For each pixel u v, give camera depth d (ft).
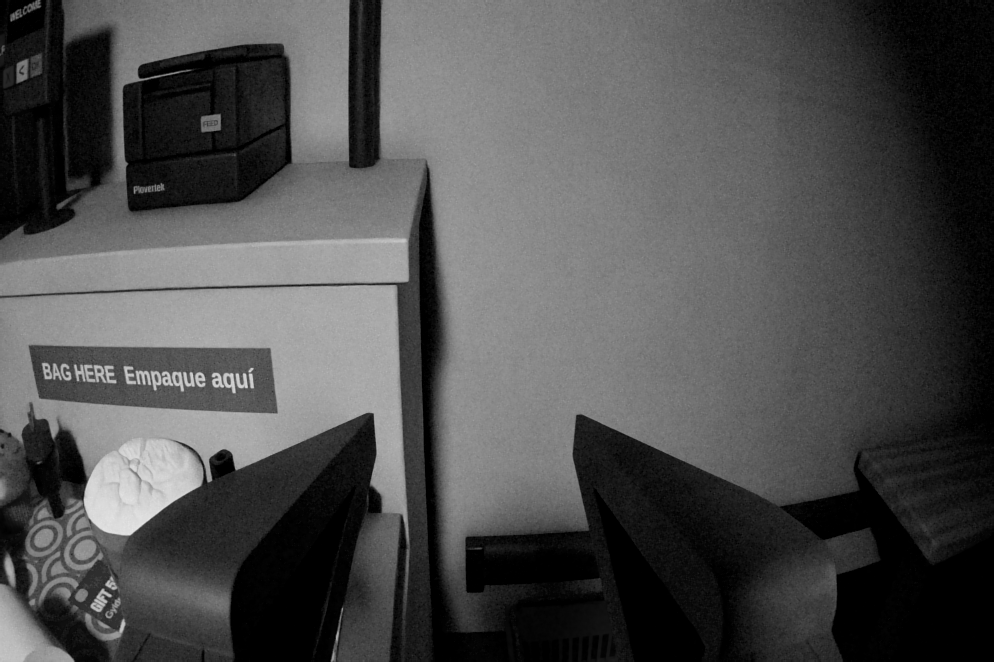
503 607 3.352
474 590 3.173
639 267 2.799
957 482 2.751
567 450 3.059
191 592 0.215
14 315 1.427
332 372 1.587
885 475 2.912
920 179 2.779
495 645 3.437
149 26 2.223
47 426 1.353
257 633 0.328
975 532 2.358
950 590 3.822
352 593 1.410
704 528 0.274
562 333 2.864
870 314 3.004
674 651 0.335
